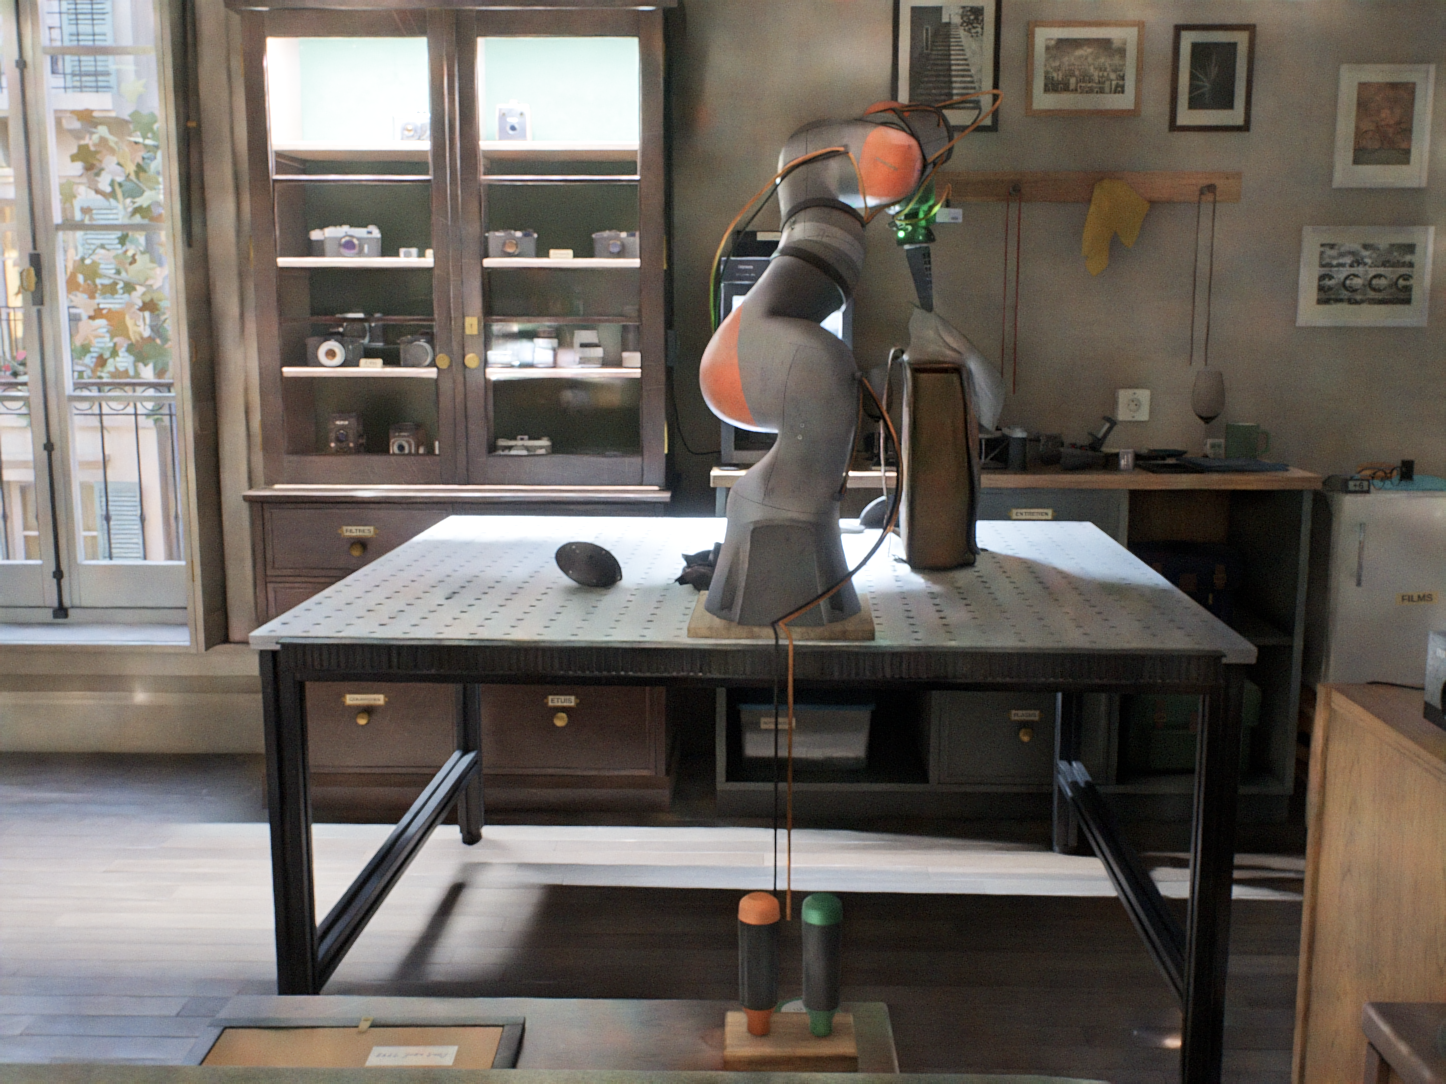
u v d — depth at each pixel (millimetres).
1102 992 2646
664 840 3400
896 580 2554
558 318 3493
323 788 3595
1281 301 3826
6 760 3992
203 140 3803
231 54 3778
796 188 2265
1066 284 3830
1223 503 3901
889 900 3057
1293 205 3787
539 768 3585
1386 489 3492
